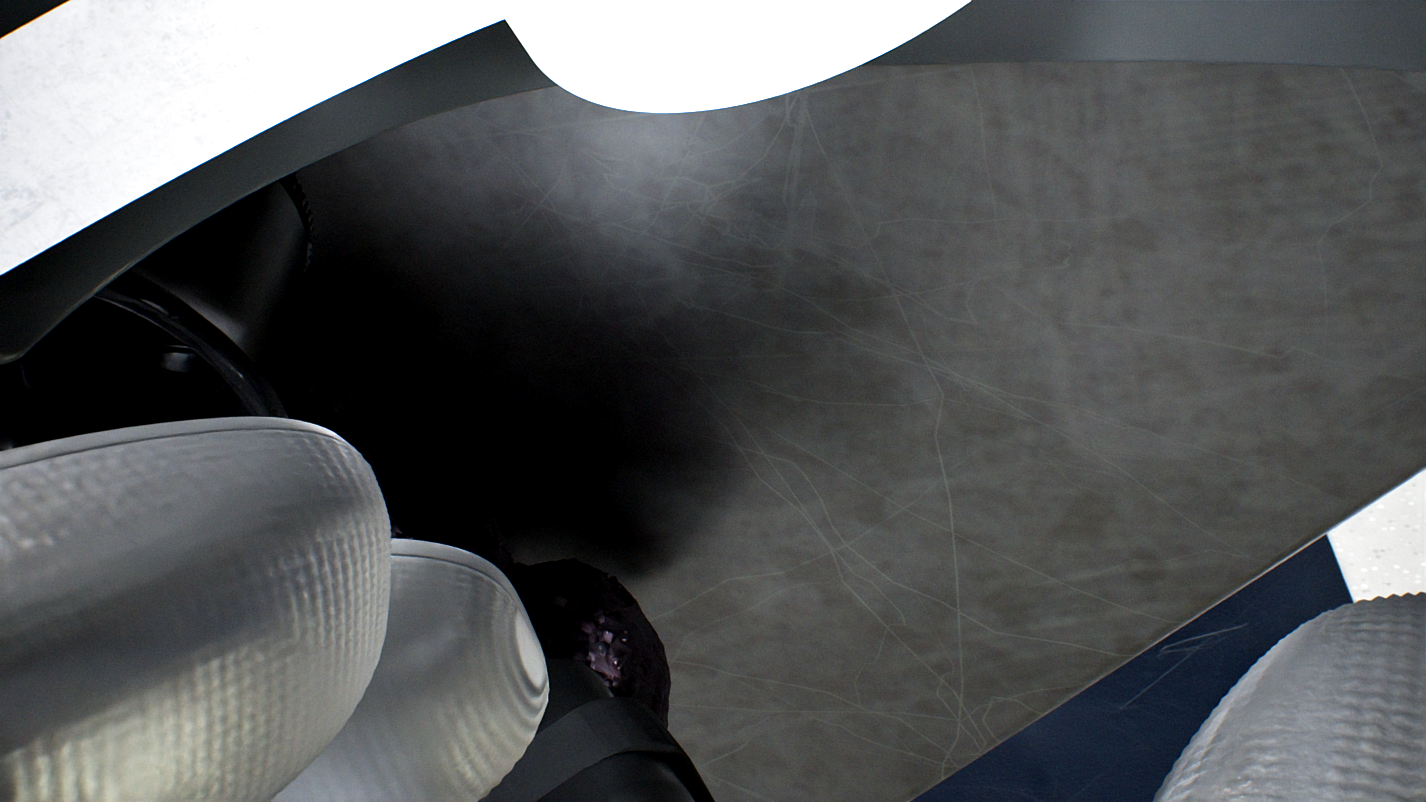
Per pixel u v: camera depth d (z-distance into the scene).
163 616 0.192
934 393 0.400
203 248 0.360
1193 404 0.393
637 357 0.406
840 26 0.279
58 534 0.192
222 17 0.307
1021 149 0.372
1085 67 0.362
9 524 0.192
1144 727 1.831
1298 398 0.389
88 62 0.308
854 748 0.448
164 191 0.330
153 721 0.193
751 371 0.404
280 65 0.310
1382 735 0.143
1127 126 0.367
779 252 0.389
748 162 0.381
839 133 0.375
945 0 0.280
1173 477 0.402
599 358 0.407
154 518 0.195
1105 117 0.366
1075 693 0.433
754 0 0.277
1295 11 0.279
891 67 0.367
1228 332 0.384
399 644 0.232
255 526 0.198
